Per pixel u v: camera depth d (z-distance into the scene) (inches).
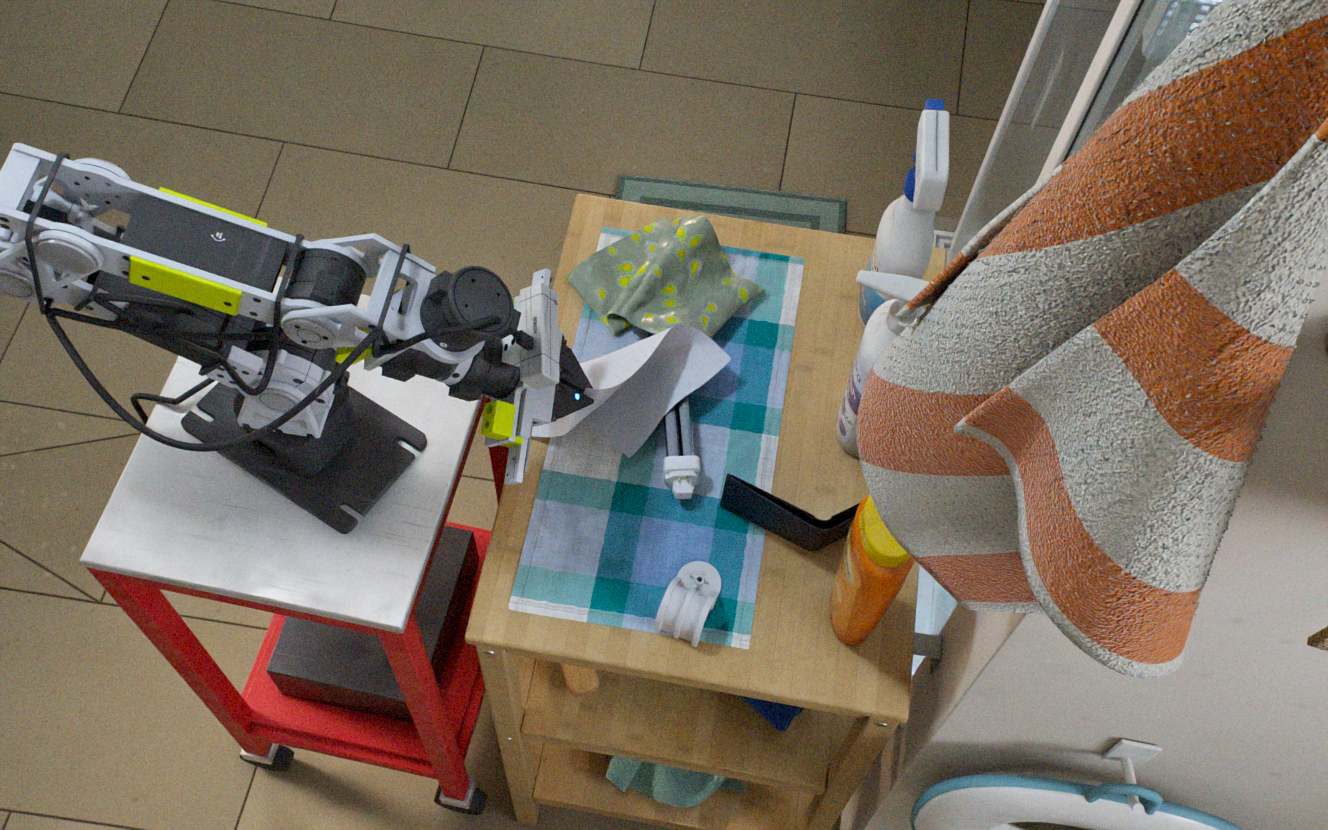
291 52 105.16
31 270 43.65
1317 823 50.64
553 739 61.76
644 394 54.87
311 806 78.41
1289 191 21.68
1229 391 24.89
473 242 97.25
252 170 99.78
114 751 79.76
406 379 46.38
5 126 100.98
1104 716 45.53
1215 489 26.89
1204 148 23.90
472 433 56.50
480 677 73.86
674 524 52.75
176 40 105.35
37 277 43.93
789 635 50.76
